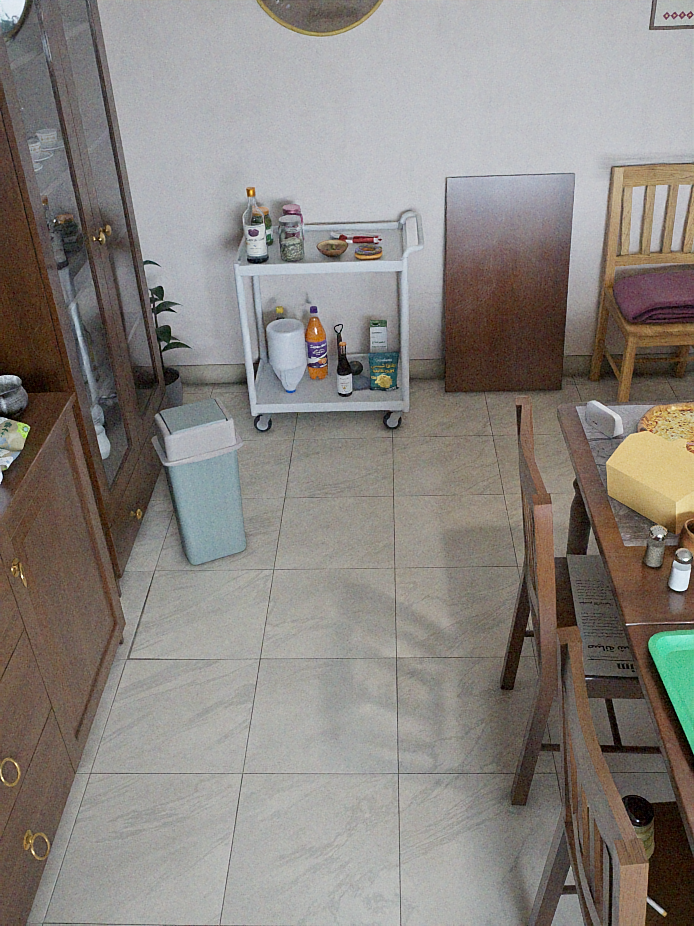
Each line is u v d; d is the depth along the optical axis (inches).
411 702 97.13
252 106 133.31
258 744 93.37
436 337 153.54
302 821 85.56
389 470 134.25
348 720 95.48
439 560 116.56
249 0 125.29
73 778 87.12
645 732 92.34
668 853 61.93
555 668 75.24
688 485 70.19
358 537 121.30
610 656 77.21
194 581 115.28
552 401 148.88
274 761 91.50
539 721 79.05
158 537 123.27
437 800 86.83
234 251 146.10
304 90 131.81
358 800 87.23
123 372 113.83
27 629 77.07
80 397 97.95
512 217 139.54
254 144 136.42
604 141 134.43
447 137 134.90
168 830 85.39
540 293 144.58
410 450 138.49
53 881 81.47
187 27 127.50
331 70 130.14
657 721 56.71
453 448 138.41
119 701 99.07
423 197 140.13
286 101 132.76
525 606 91.00
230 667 102.59
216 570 116.89
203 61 130.00
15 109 81.90
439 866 81.07
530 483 69.49
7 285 89.97
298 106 133.10
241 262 131.37
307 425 146.04
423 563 116.21
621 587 67.15
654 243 142.98
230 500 114.50
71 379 95.89
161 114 134.36
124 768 91.57
